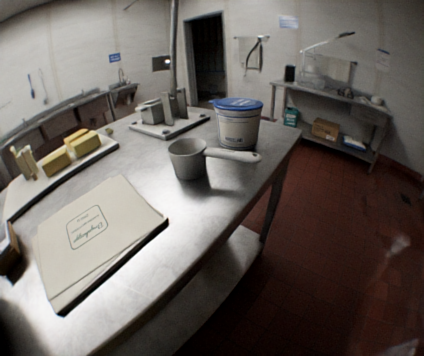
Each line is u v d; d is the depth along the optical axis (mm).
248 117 386
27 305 112
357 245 968
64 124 1759
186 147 390
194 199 314
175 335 544
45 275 163
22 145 1310
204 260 238
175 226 267
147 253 228
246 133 413
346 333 505
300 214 1299
